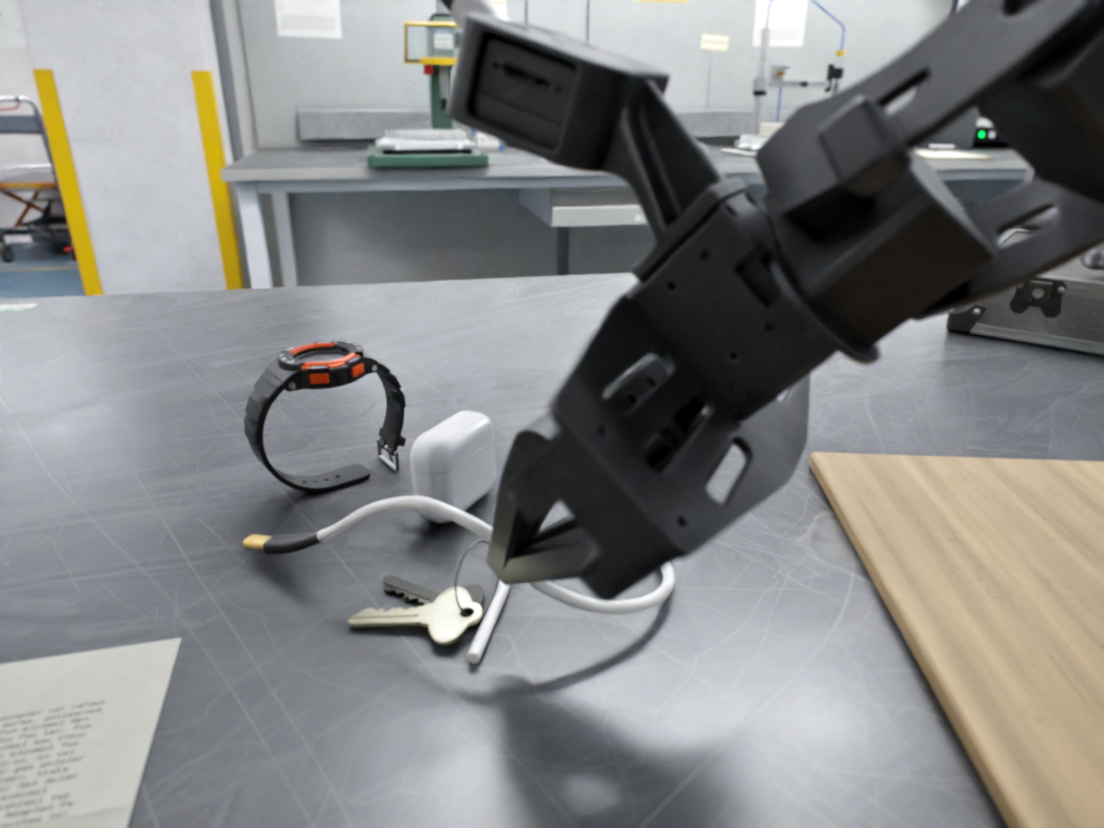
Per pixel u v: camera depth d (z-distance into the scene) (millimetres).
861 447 441
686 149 193
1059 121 146
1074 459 428
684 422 239
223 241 2630
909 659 276
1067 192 177
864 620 296
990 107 162
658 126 195
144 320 677
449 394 515
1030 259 178
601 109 181
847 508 358
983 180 2874
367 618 291
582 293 777
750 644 283
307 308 718
